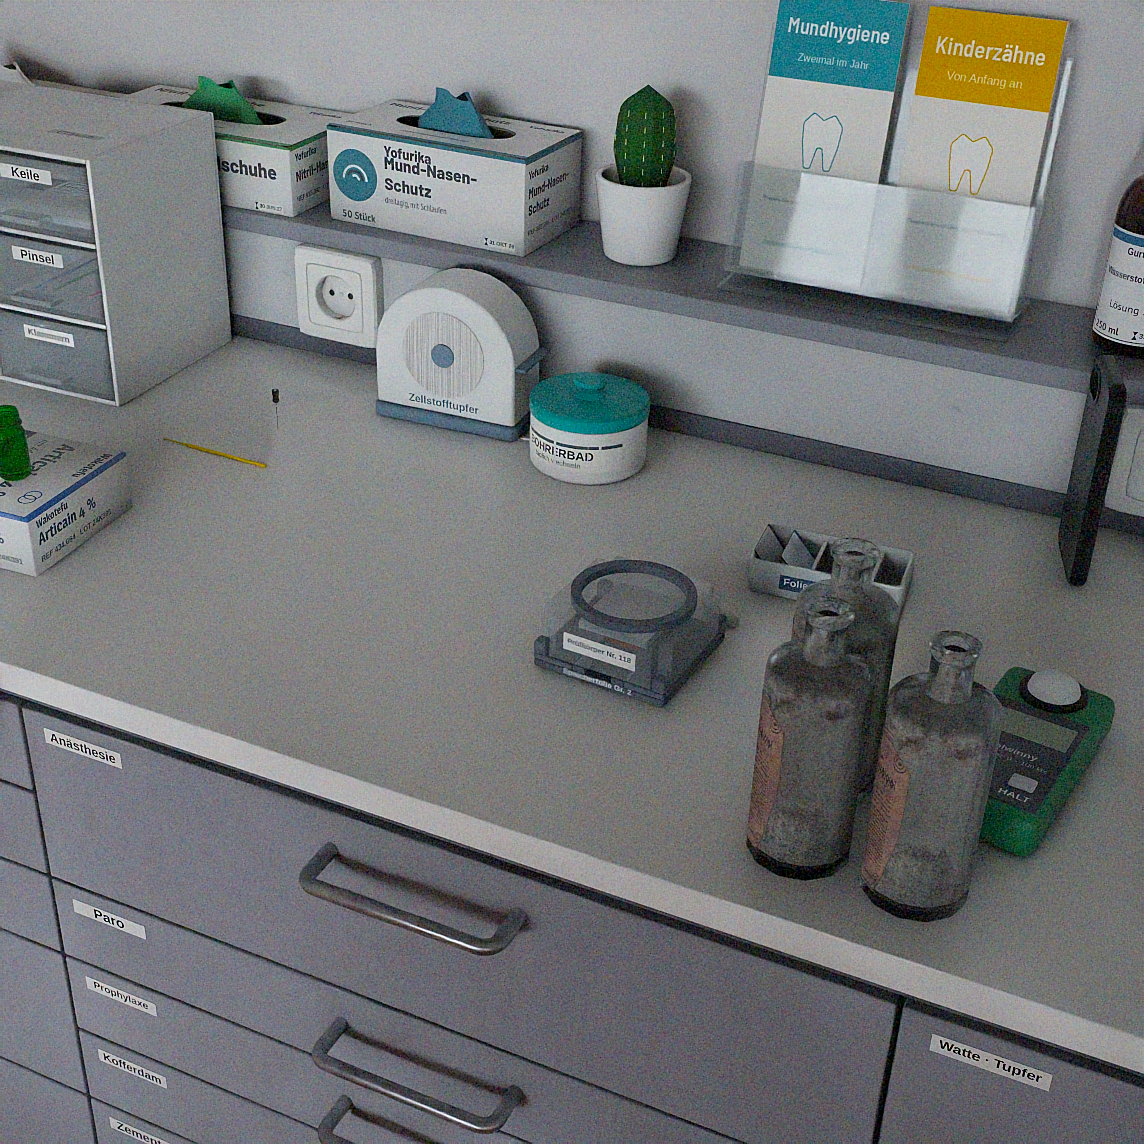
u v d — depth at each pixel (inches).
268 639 40.41
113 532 44.94
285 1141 44.76
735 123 51.67
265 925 40.70
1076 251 48.87
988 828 33.88
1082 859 33.93
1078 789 36.03
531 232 51.85
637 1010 36.22
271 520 45.81
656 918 34.86
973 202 46.97
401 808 35.39
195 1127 46.45
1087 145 47.34
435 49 55.08
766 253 49.91
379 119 53.76
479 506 46.92
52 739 40.99
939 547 45.58
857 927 31.93
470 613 41.77
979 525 46.80
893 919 32.16
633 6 51.37
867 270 51.69
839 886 32.97
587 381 48.16
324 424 51.46
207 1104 45.62
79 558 43.64
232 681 38.75
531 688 38.86
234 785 38.73
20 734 41.51
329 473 48.48
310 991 41.14
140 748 39.65
